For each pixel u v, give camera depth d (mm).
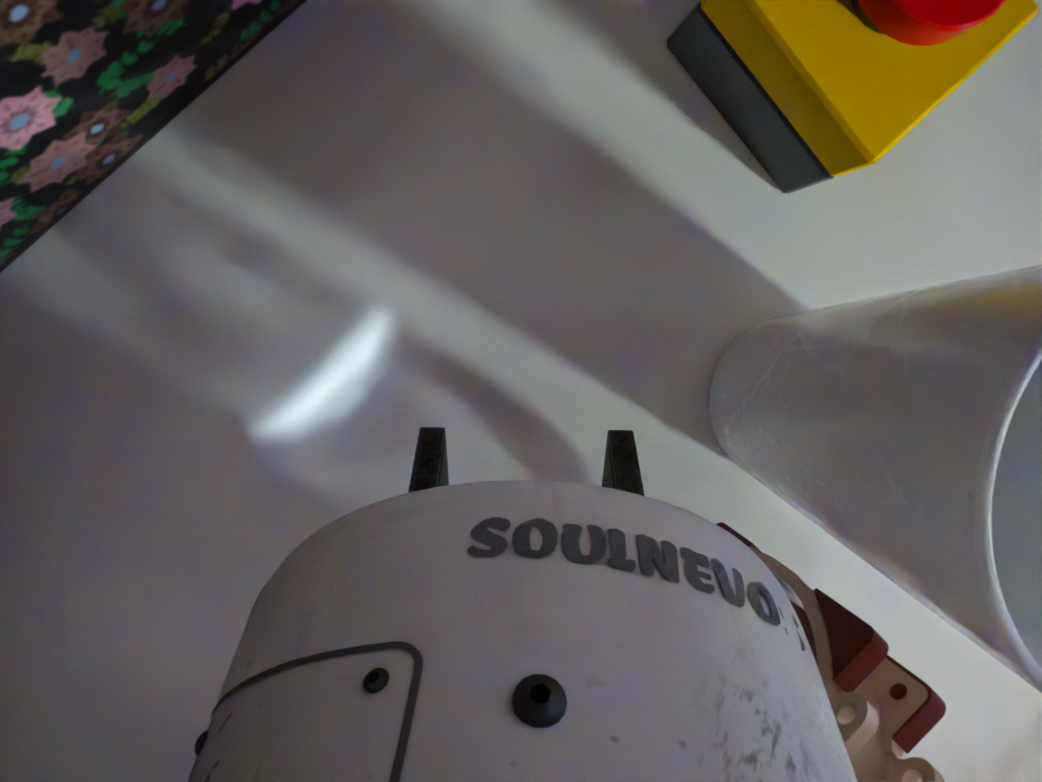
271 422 247
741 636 78
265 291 242
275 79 237
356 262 245
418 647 72
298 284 243
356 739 65
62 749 248
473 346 253
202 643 251
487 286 251
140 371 240
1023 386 114
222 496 247
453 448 255
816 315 213
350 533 89
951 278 272
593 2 247
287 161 239
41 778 248
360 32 238
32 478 239
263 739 70
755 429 215
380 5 238
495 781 60
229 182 238
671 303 260
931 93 208
